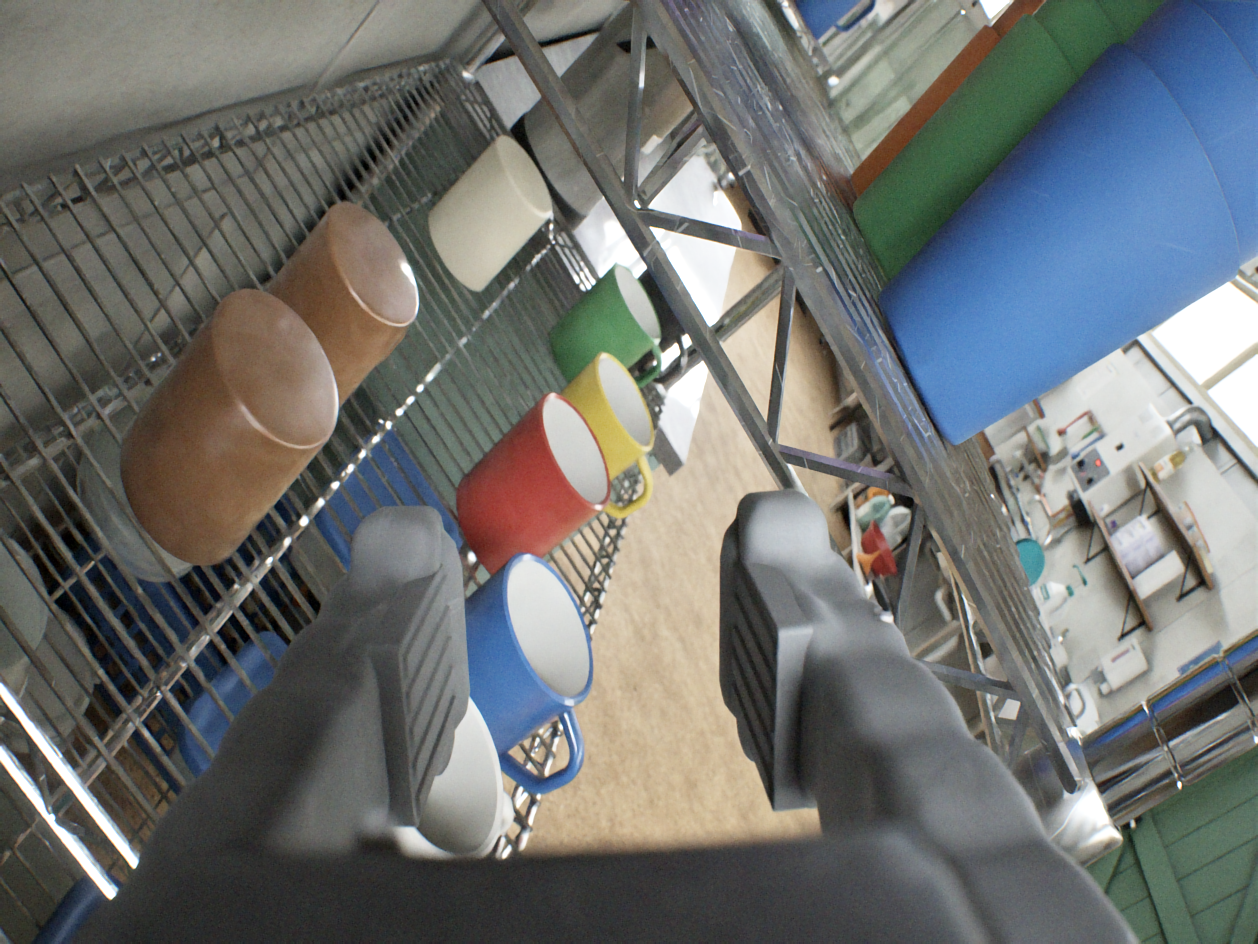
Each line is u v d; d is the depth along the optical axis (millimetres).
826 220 316
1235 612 3394
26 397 763
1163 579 3711
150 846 90
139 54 496
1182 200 252
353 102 878
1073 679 3855
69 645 1074
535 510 641
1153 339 5205
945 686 4613
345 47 784
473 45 1072
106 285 734
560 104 217
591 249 1306
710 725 2980
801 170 312
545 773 624
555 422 695
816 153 410
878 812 100
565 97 218
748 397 234
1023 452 5449
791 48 731
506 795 452
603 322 905
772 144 270
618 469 779
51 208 501
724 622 163
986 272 284
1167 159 251
